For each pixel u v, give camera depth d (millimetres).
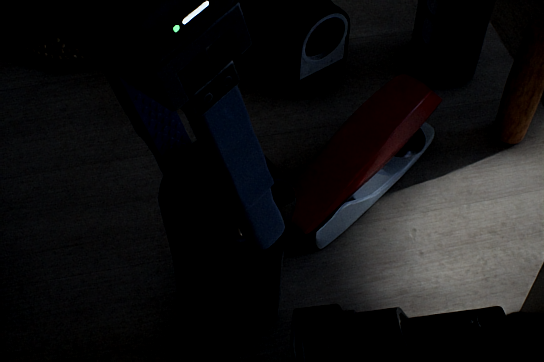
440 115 571
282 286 475
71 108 566
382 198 520
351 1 653
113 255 486
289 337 453
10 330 450
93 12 246
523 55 495
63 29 292
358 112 496
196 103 272
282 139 551
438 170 537
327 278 479
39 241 491
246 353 446
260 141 550
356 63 604
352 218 496
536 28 482
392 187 526
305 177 480
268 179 325
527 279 481
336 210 477
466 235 502
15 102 569
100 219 503
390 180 518
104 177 526
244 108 293
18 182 521
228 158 301
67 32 289
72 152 539
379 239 499
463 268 486
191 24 249
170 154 369
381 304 468
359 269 484
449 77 579
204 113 277
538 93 513
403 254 492
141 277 476
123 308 462
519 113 526
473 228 506
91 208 509
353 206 487
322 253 491
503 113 535
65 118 560
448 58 566
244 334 440
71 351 443
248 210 330
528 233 504
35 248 487
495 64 608
